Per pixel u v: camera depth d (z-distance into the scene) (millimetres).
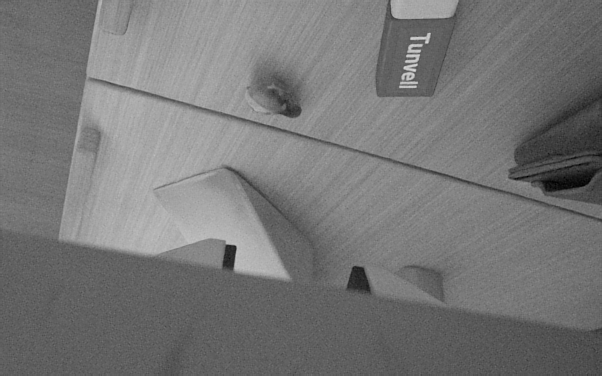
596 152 225
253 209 343
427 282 415
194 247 96
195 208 361
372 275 95
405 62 233
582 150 229
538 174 259
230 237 364
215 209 355
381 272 97
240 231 357
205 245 97
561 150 256
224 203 349
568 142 251
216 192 347
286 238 371
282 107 267
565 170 246
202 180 345
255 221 347
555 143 258
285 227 374
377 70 250
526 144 278
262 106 262
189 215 368
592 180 236
